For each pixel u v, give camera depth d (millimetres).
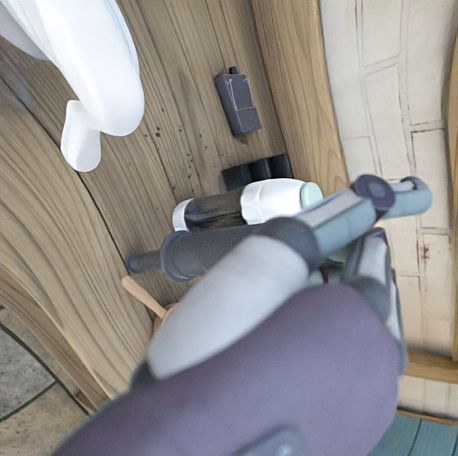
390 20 408
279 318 71
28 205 248
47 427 924
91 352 326
